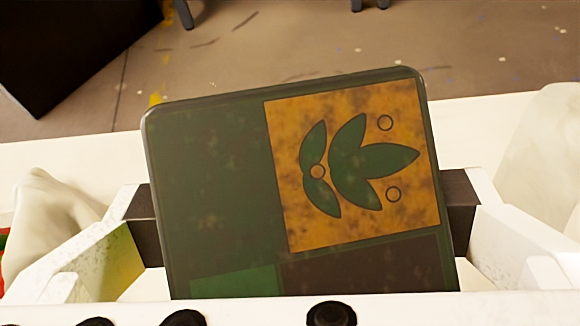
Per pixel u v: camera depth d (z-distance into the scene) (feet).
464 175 0.363
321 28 5.652
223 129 0.308
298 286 0.312
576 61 5.037
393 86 0.320
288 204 0.312
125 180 1.299
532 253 0.298
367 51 5.381
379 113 0.319
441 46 5.324
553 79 4.932
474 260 0.356
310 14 5.803
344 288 0.315
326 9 5.828
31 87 4.942
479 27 5.434
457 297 0.235
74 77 5.319
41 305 0.256
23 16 4.475
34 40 4.692
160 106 0.305
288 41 5.580
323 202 0.314
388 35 5.491
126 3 5.364
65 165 1.344
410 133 0.321
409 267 0.319
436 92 4.972
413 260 0.320
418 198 0.321
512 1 5.621
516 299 0.231
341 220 0.315
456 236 0.353
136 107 5.221
